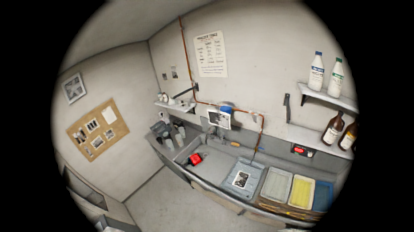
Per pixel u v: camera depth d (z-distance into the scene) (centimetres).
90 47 44.2
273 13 33.7
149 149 168.5
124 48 93.6
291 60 45.6
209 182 96.0
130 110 128.7
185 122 161.8
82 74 59.8
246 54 63.1
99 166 94.3
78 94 59.5
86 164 76.3
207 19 60.7
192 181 151.0
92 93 78.1
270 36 45.4
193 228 98.4
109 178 107.2
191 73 104.5
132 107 130.3
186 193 151.8
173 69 117.1
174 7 49.1
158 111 169.1
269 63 56.7
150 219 107.1
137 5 30.5
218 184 92.6
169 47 100.9
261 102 76.2
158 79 149.5
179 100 142.7
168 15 60.7
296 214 41.7
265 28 43.8
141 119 146.6
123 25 46.5
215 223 103.0
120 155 124.3
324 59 28.8
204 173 106.0
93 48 49.9
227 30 59.3
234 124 106.4
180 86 126.5
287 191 61.4
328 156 47.1
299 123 61.5
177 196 147.5
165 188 161.4
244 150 107.3
